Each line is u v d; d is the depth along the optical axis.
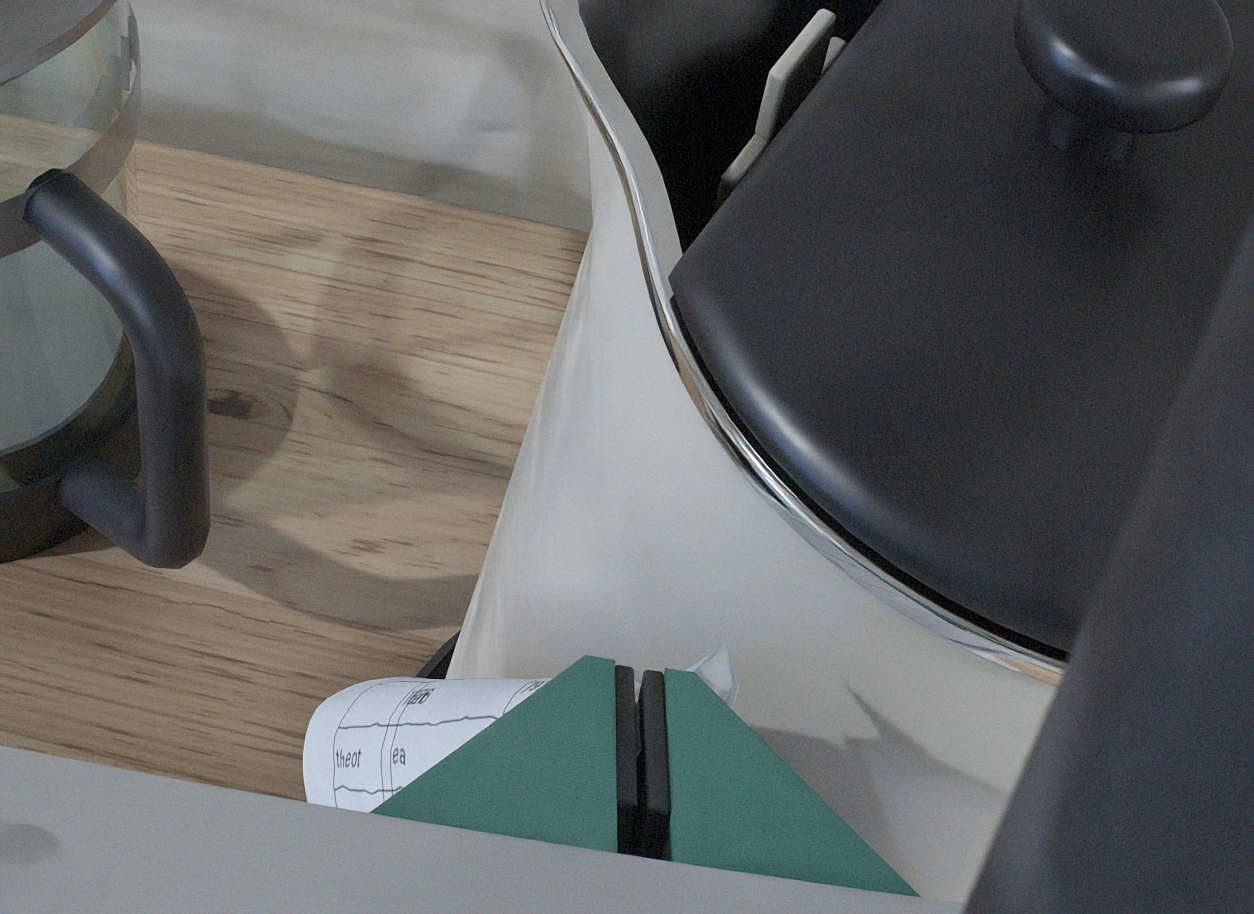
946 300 0.240
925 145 0.253
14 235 0.391
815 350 0.237
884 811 0.254
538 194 0.559
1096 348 0.238
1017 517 0.228
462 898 0.142
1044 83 0.241
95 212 0.382
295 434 0.492
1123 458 0.232
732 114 0.310
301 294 0.514
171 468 0.405
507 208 0.565
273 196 0.529
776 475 0.237
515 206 0.564
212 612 0.465
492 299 0.519
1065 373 0.236
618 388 0.265
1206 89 0.238
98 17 0.368
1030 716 0.236
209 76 0.546
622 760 0.206
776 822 0.196
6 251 0.393
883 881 0.188
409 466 0.491
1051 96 0.242
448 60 0.528
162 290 0.378
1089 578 0.226
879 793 0.253
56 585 0.463
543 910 0.143
